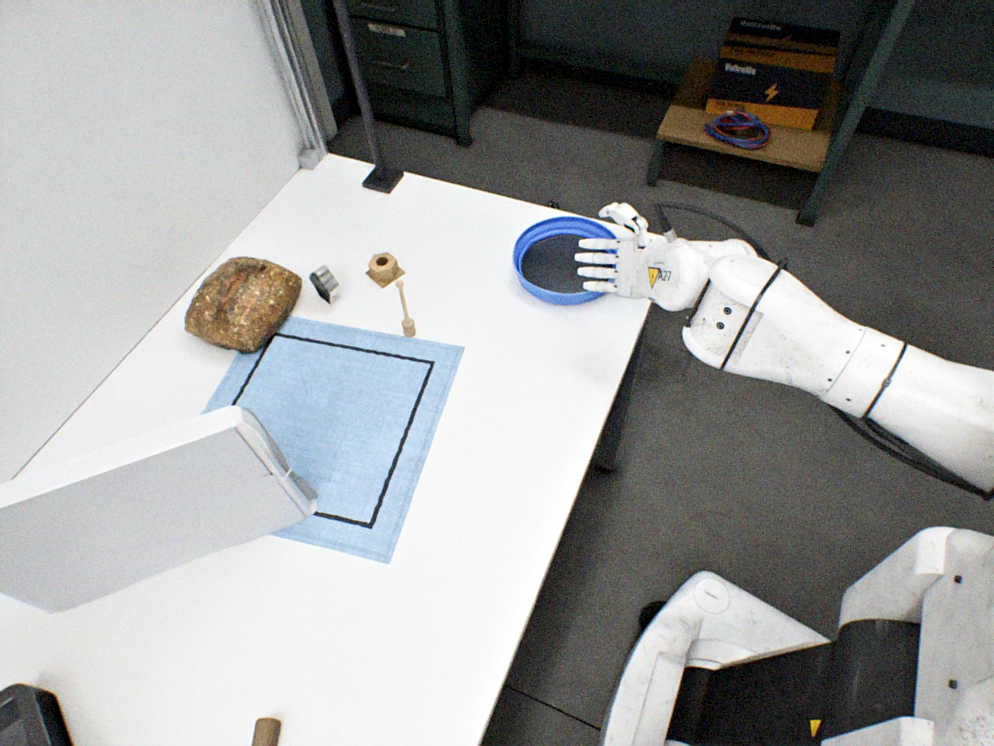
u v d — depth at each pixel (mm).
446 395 917
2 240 767
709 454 1737
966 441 537
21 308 814
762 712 729
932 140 2405
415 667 713
